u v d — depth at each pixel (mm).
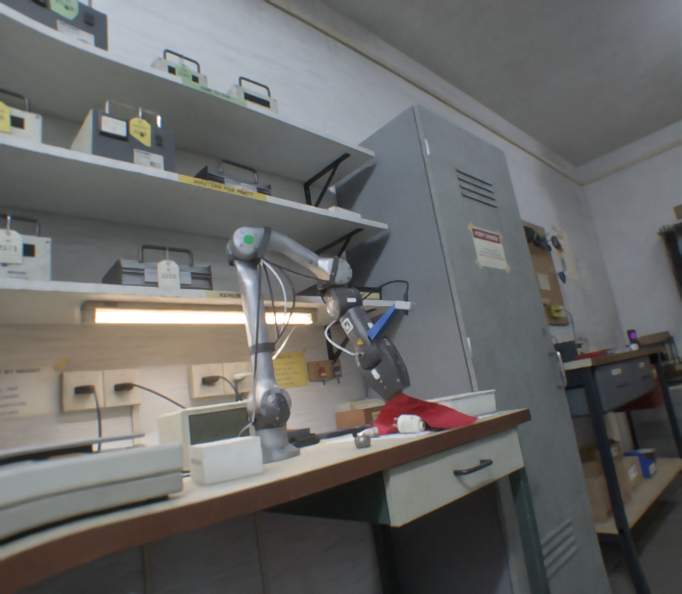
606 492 1824
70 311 922
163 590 1007
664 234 3696
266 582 1171
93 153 933
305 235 1455
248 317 955
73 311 925
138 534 479
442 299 1385
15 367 931
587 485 1815
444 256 1391
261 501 589
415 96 2484
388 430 1029
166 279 987
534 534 1071
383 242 1574
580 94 3159
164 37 1433
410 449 808
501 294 1545
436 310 1399
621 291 4014
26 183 919
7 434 894
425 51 2539
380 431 1032
